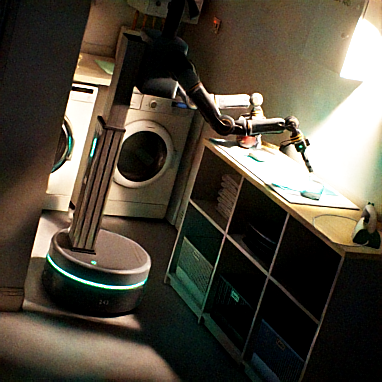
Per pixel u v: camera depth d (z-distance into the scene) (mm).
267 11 5327
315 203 4273
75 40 3985
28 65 3940
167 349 4428
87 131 5777
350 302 3923
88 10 3957
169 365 4287
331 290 3861
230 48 5648
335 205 4331
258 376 4275
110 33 5998
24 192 4164
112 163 4456
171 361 4328
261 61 5331
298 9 5057
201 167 4943
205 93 4211
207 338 4650
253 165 4593
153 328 4594
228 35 5684
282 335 4408
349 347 4028
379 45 4438
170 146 5802
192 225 5066
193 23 5902
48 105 4049
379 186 4341
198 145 5879
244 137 4809
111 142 4421
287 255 4261
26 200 4184
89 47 5955
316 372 4001
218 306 4748
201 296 4817
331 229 4012
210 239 5124
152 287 5047
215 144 4825
